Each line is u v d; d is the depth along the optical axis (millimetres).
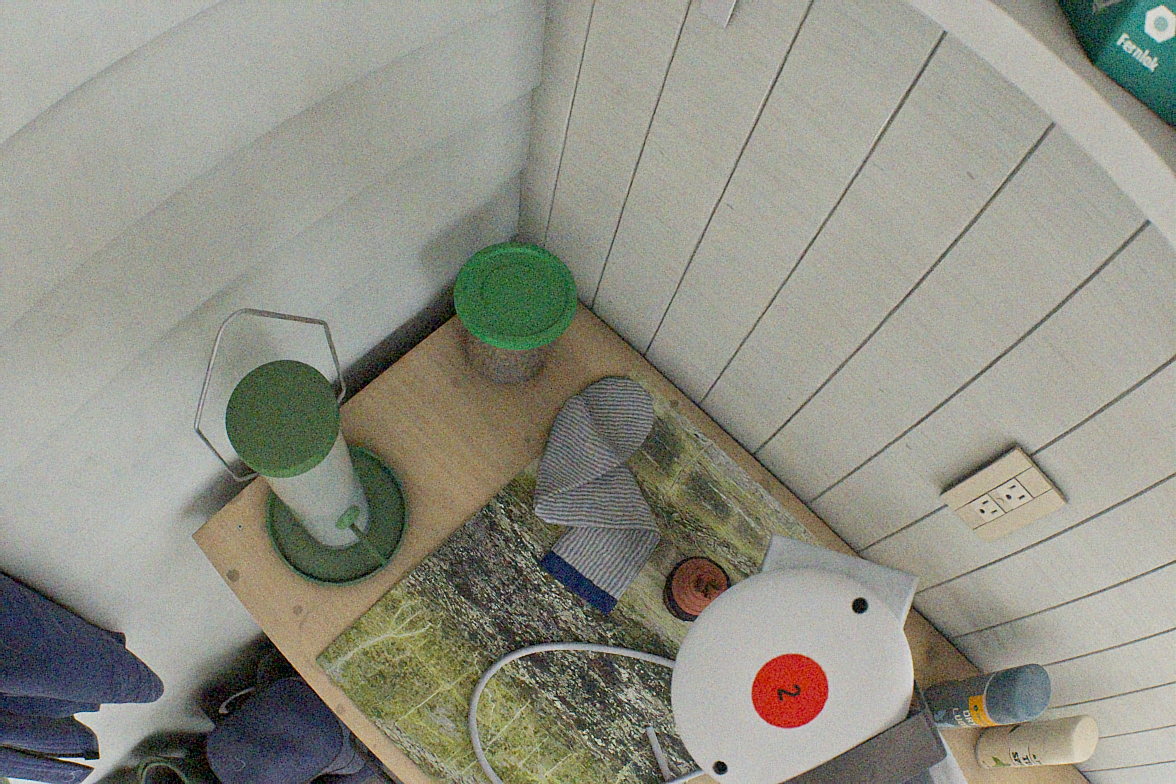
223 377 560
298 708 977
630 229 679
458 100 556
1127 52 139
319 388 458
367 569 647
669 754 614
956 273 441
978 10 155
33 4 210
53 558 498
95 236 344
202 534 633
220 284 478
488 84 571
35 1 210
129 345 433
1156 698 481
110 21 255
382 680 604
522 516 700
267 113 399
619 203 665
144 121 325
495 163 681
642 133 580
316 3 367
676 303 704
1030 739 565
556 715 617
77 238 333
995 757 612
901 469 609
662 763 602
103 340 408
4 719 384
